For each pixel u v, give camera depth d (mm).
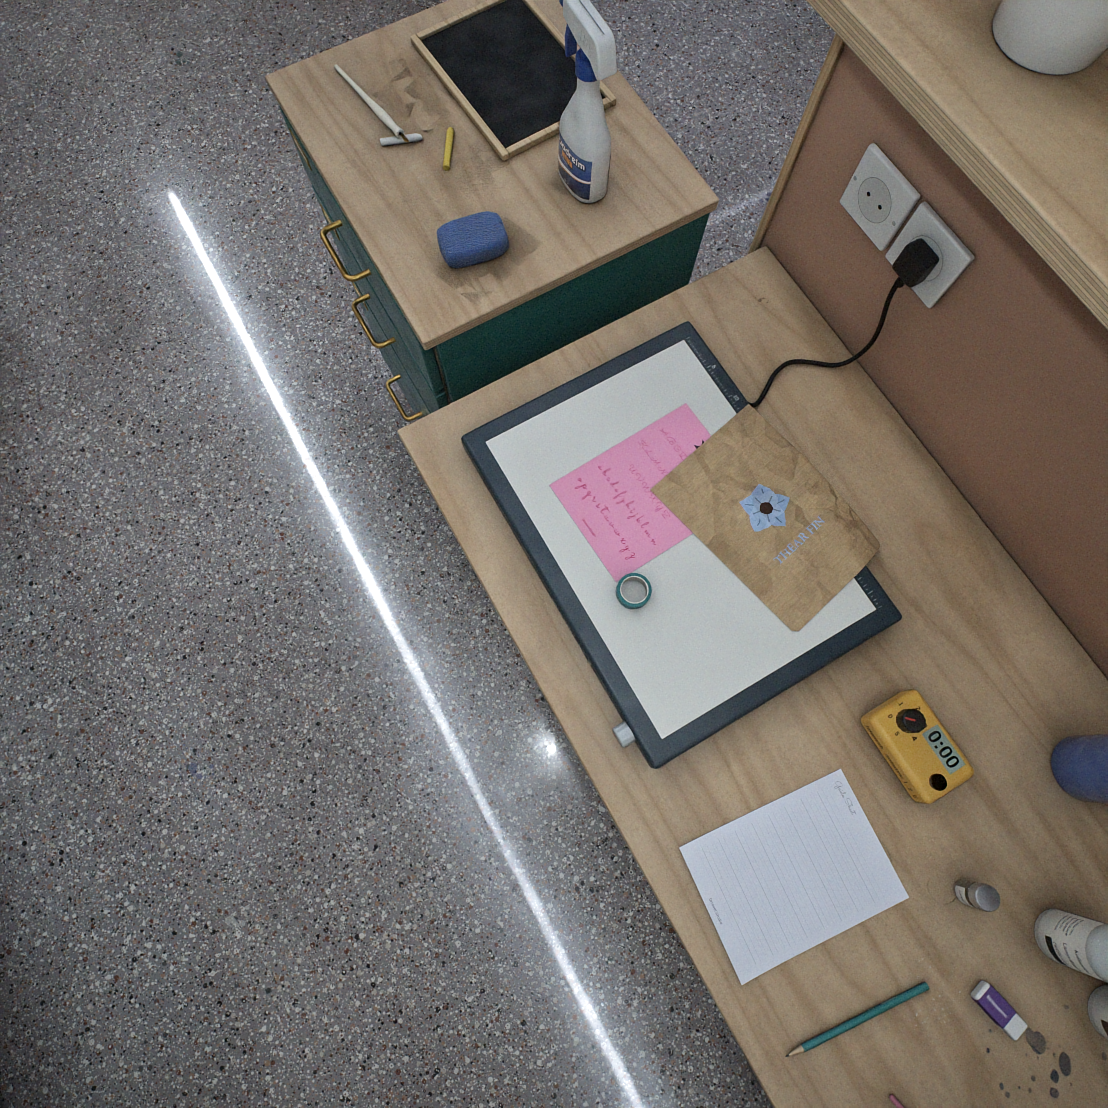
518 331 996
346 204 955
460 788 1518
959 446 877
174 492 1712
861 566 845
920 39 479
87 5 2168
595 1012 1398
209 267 1896
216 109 2051
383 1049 1380
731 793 806
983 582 876
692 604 833
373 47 1035
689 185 963
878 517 901
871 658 850
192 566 1659
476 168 972
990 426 818
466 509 904
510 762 1533
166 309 1859
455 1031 1389
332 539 1678
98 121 2039
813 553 850
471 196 958
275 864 1475
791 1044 735
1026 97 464
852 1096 722
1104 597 792
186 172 1987
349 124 994
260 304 1863
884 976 753
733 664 813
